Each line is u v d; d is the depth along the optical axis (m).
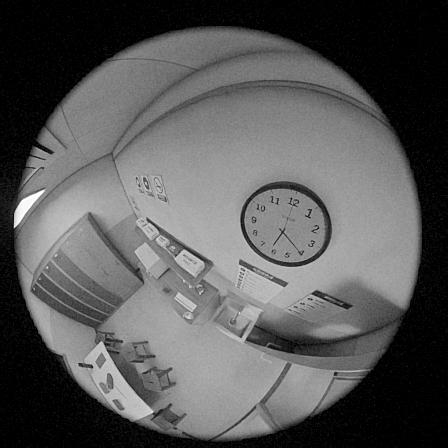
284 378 0.682
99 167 1.006
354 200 0.154
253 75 0.106
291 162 0.227
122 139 0.659
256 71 0.092
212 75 0.139
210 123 0.273
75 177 0.711
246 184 0.350
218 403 0.482
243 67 0.092
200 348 1.272
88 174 0.892
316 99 0.079
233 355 1.168
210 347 1.287
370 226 0.136
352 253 0.210
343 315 0.312
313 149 0.170
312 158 0.185
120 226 1.718
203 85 0.176
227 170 0.358
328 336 0.491
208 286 1.285
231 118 0.233
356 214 0.164
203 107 0.240
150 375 0.604
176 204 0.697
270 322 0.999
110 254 1.340
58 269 0.520
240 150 0.289
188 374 0.907
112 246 1.635
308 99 0.091
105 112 0.162
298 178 0.239
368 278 0.171
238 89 0.143
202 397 0.576
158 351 1.152
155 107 0.304
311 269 0.359
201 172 0.428
